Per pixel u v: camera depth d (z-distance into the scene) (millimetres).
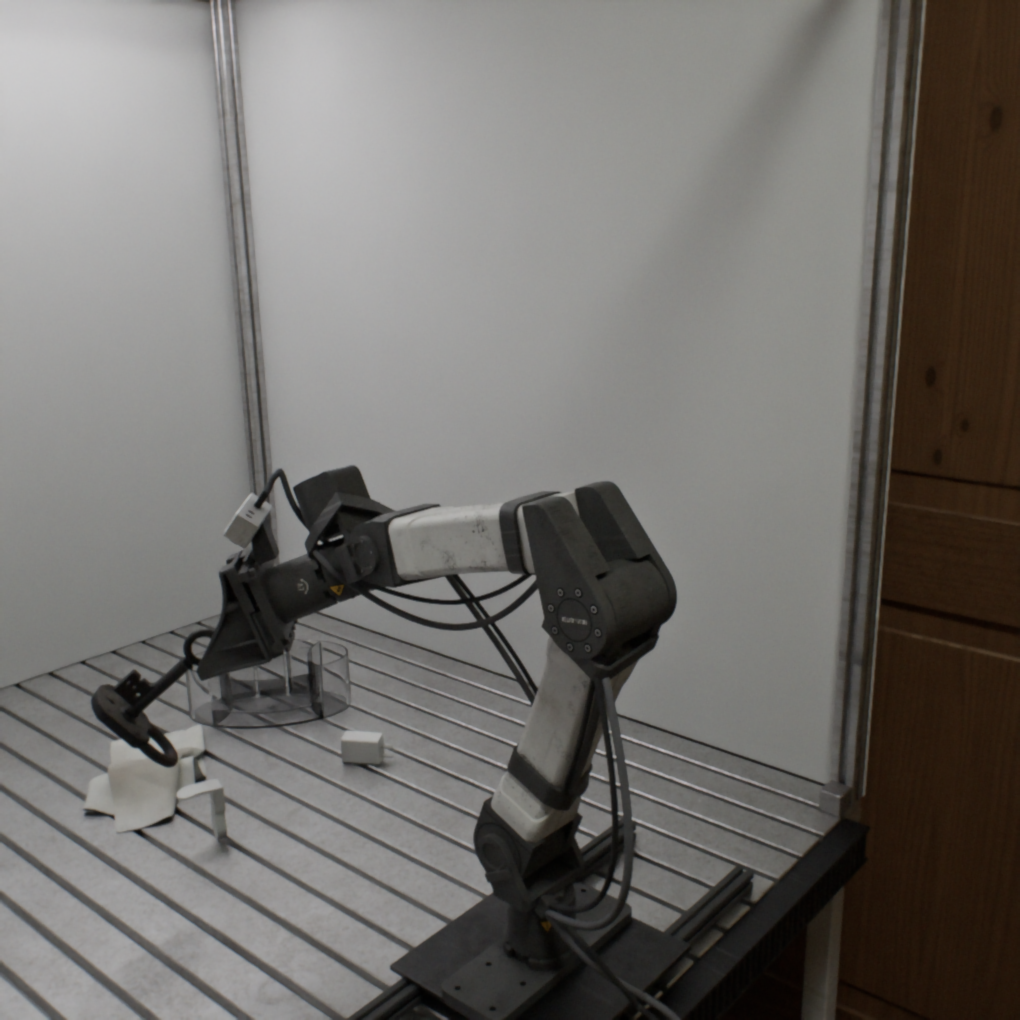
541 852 965
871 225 1127
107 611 1769
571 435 1481
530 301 1476
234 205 1794
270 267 1816
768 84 1196
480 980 964
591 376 1438
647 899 1130
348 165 1645
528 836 939
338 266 1708
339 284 1716
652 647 881
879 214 1123
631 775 1373
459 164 1504
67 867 1204
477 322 1546
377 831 1262
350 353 1734
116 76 1634
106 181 1649
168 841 1250
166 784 1332
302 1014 980
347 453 1792
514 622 1629
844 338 1203
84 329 1661
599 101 1339
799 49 1166
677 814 1284
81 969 1043
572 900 979
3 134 1525
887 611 1582
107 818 1299
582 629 827
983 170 1364
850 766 1281
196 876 1184
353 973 1030
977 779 1543
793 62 1173
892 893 1670
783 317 1245
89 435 1695
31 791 1362
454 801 1321
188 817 1306
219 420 1870
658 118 1292
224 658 1082
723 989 1027
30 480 1636
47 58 1554
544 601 848
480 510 920
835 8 1132
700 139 1263
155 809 1303
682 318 1330
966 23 1339
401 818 1301
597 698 826
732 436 1321
